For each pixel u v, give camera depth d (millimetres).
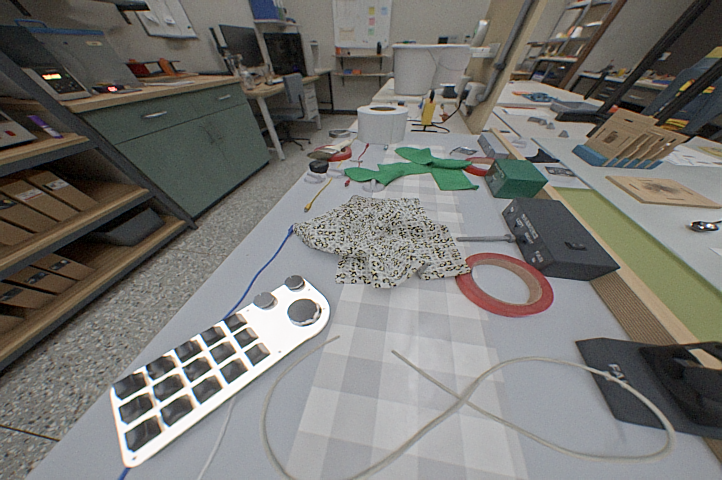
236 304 252
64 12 1102
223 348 191
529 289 271
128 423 158
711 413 144
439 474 153
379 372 202
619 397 175
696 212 399
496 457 160
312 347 219
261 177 1973
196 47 1786
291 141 2525
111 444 165
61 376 781
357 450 163
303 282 241
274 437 168
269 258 311
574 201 422
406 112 620
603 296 259
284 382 196
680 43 2285
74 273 945
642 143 507
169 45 1590
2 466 613
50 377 778
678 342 190
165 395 168
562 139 714
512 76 4043
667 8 2300
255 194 1745
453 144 676
